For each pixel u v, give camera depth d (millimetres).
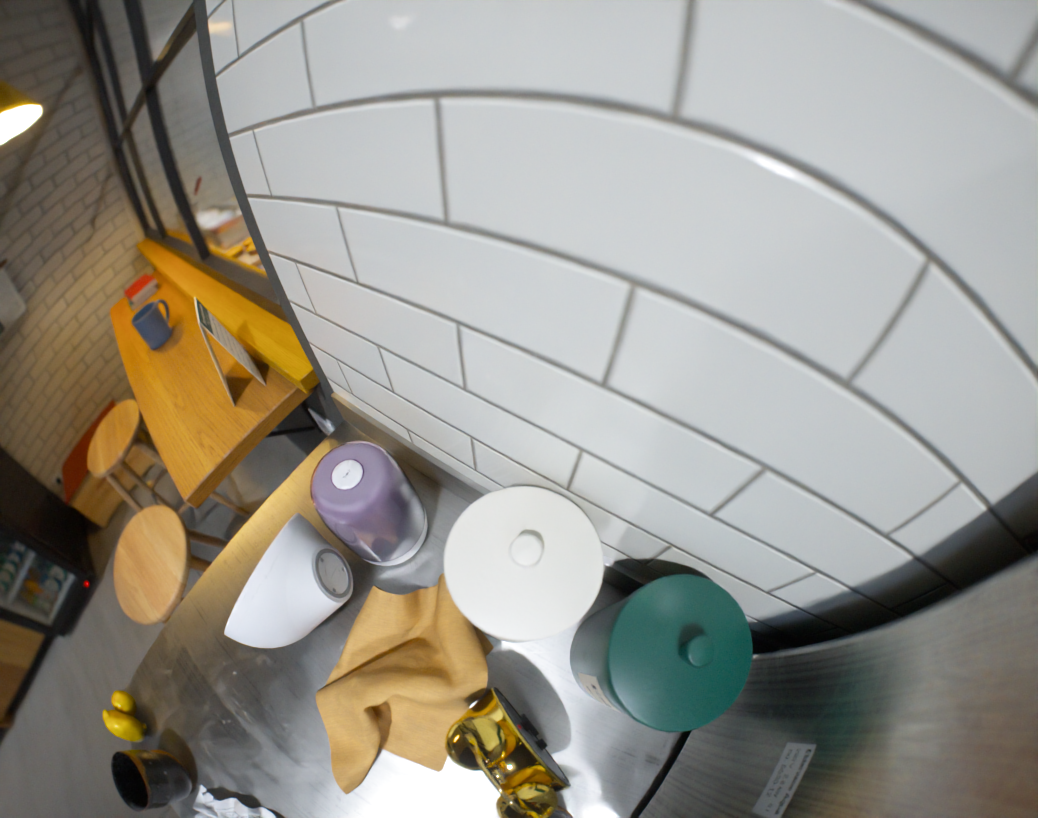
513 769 190
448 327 230
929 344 68
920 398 81
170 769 150
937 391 73
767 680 212
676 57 67
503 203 143
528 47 85
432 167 146
